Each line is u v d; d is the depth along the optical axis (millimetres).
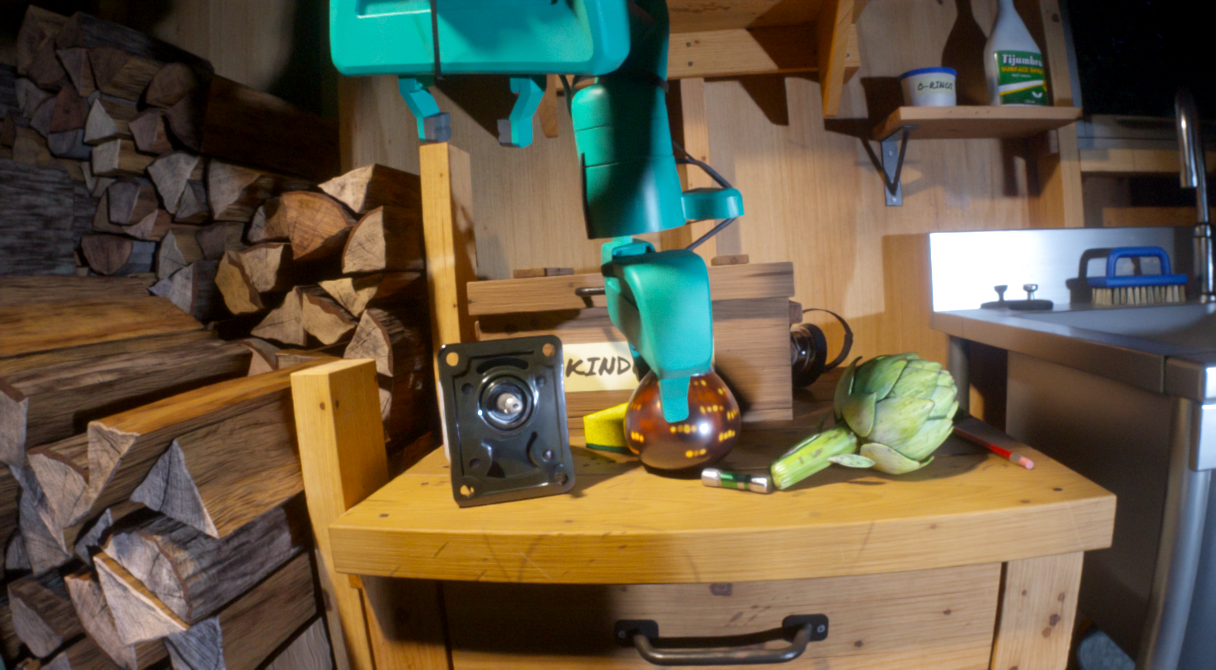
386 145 1203
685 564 418
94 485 401
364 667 551
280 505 541
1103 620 548
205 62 1097
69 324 572
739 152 1107
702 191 505
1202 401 371
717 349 699
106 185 867
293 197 758
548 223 1168
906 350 1090
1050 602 408
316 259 800
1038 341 630
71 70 806
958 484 439
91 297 678
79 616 456
